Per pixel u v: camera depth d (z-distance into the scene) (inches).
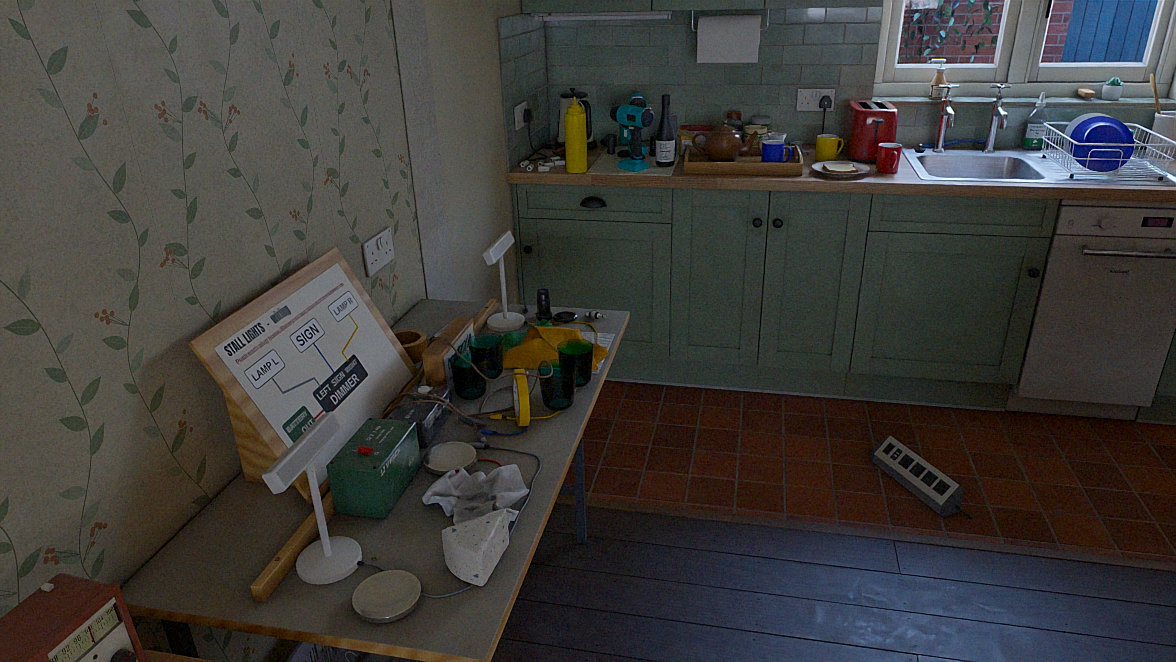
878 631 81.66
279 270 62.20
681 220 115.66
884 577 88.75
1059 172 108.70
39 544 42.39
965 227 107.67
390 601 45.37
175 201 50.61
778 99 127.23
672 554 93.12
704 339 123.27
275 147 60.63
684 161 112.58
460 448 59.67
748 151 116.21
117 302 46.52
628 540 95.56
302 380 57.56
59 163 42.05
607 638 81.78
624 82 131.17
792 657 78.92
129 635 38.61
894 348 117.37
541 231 121.06
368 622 44.66
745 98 128.21
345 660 68.74
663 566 91.31
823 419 119.51
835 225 111.57
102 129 44.64
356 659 69.27
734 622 83.28
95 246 44.70
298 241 64.52
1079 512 98.11
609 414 122.48
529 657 79.78
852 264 113.08
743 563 91.41
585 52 130.46
